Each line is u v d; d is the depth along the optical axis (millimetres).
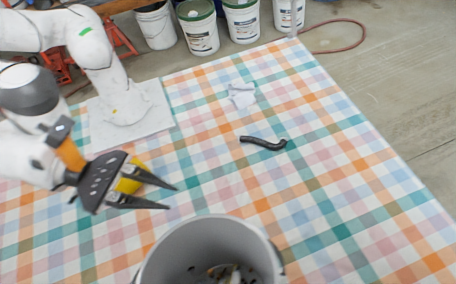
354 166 1066
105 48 956
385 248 899
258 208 1001
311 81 1323
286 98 1276
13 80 568
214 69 1414
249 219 981
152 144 1186
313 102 1252
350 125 1170
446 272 850
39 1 2337
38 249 974
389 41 2788
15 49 915
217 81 1366
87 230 1000
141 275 661
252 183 1056
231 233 770
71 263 941
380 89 2454
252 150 1136
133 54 2927
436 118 2247
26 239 997
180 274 807
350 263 882
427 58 2623
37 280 918
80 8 1014
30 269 939
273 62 1412
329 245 916
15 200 1085
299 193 1021
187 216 1003
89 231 997
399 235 918
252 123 1211
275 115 1226
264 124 1204
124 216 1019
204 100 1303
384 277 855
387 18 2990
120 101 1164
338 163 1077
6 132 610
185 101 1308
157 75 2748
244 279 856
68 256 954
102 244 969
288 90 1302
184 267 811
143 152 1167
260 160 1108
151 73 2770
